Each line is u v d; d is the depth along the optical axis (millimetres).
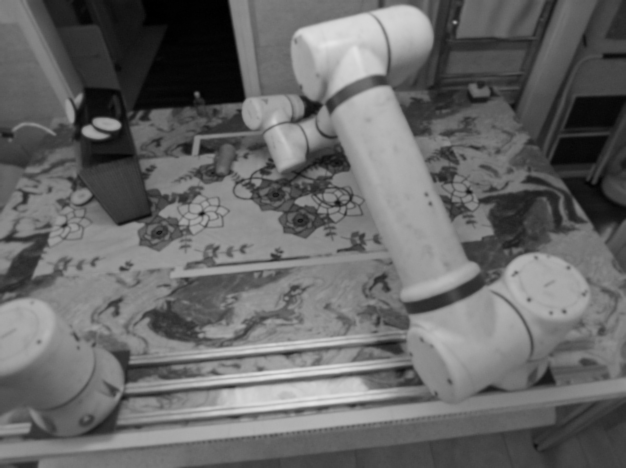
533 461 1602
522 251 1219
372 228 1285
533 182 1410
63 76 1949
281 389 969
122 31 3611
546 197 1363
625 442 1545
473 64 2037
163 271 1194
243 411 918
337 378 984
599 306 1095
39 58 1857
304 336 1056
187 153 1541
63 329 771
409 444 1654
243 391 968
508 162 1479
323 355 1022
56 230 1303
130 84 3493
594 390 955
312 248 1238
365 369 977
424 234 737
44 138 1623
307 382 979
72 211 1356
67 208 1365
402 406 942
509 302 764
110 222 1321
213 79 3515
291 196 1382
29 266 1213
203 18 4341
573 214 1312
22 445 896
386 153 742
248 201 1371
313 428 915
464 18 1743
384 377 984
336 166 1477
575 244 1233
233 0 1746
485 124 1629
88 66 2992
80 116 1258
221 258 1220
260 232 1282
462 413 947
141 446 913
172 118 1691
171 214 1339
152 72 3618
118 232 1292
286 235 1273
